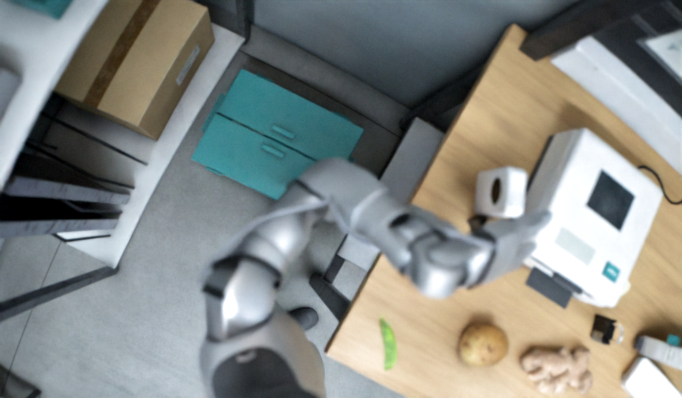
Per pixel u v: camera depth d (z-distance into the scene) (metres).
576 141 0.794
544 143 0.914
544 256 0.818
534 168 0.907
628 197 0.815
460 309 0.958
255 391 0.675
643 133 0.853
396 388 0.973
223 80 1.633
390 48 1.312
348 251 1.582
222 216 1.730
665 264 0.999
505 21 0.894
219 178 1.703
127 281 1.730
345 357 0.948
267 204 1.742
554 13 0.776
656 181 0.959
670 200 0.962
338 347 0.943
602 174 0.801
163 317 1.772
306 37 1.515
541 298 0.975
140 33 1.227
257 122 1.467
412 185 1.565
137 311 1.755
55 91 1.230
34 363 1.737
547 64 0.883
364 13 1.170
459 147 0.897
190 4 1.228
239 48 1.615
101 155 1.556
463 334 0.968
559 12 0.764
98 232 1.607
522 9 0.821
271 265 0.687
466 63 1.172
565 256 0.822
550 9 0.771
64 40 0.578
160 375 1.810
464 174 0.909
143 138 1.565
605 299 0.848
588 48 0.734
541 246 0.813
